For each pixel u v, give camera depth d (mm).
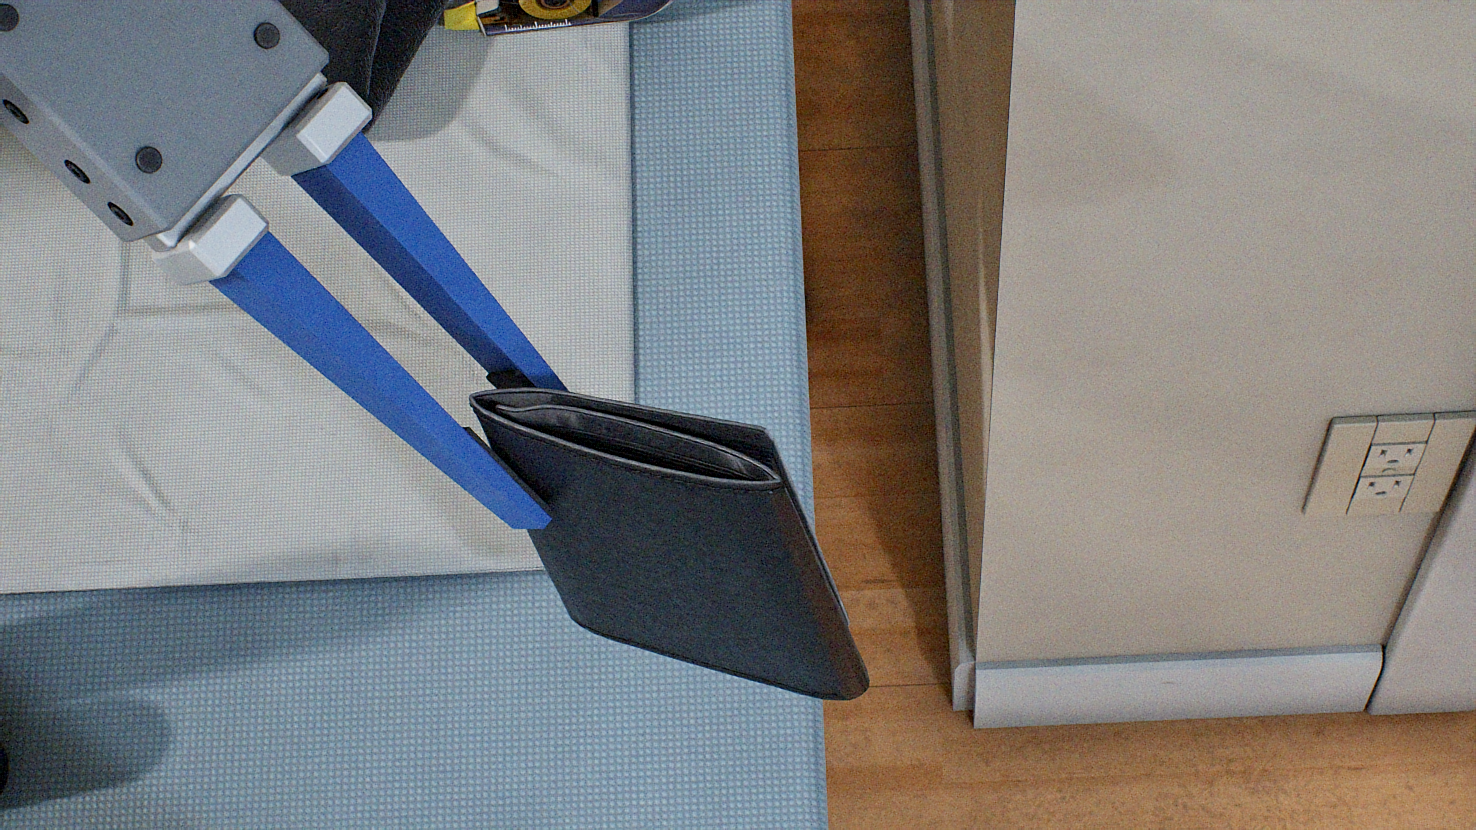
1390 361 1335
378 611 873
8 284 925
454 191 931
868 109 1947
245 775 854
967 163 1483
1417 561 1562
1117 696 1712
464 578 877
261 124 682
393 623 872
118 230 696
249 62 681
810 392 1860
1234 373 1342
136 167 667
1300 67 1099
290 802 849
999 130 1189
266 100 682
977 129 1366
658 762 848
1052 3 1054
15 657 873
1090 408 1373
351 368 698
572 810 844
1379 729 1745
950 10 1597
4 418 905
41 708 866
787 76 947
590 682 860
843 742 1759
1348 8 1063
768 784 844
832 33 1974
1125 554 1541
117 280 923
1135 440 1408
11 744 862
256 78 681
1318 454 1429
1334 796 1729
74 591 882
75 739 861
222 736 859
